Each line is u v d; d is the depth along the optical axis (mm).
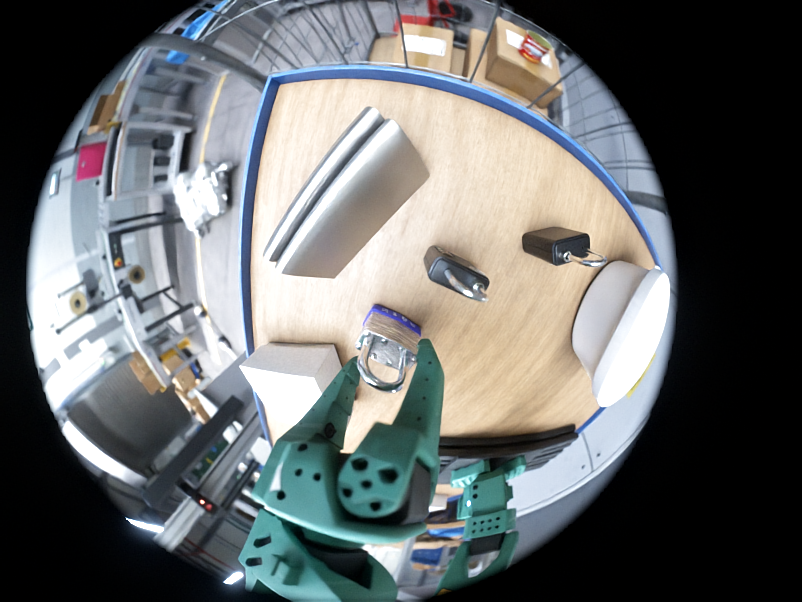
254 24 381
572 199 71
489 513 67
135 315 1065
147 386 1270
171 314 1508
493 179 90
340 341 168
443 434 184
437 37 266
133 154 1043
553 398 123
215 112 938
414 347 115
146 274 1908
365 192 89
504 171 85
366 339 116
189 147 1119
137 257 1692
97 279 742
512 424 151
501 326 121
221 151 1059
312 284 155
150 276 1987
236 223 1242
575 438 97
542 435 135
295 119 108
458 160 93
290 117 108
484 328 126
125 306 950
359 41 549
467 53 292
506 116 69
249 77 193
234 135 987
